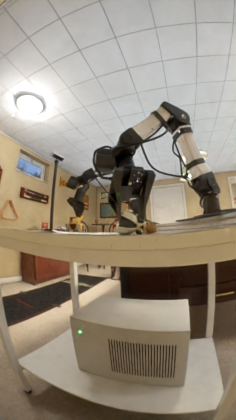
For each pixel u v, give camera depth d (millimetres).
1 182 1956
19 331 708
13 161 2216
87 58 1184
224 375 329
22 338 636
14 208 2075
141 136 521
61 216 3248
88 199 4461
